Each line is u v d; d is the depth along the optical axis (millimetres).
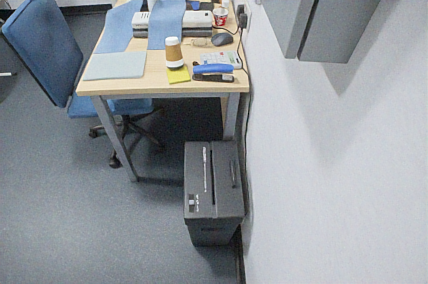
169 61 850
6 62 2105
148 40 982
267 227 720
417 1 197
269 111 688
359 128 289
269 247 695
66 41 1155
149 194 1394
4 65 2078
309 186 438
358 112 290
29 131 1637
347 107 314
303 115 460
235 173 951
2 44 2280
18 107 1771
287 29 284
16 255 1167
